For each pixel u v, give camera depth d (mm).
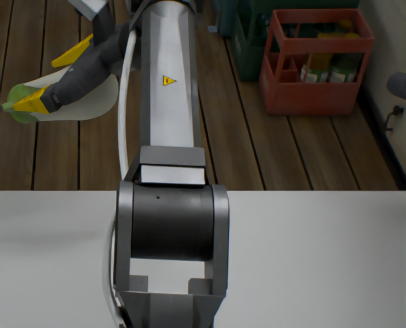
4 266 1026
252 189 2307
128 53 694
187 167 561
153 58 639
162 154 566
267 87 2591
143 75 634
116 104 2648
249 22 2871
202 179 553
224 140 2490
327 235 1066
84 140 2495
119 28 877
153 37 657
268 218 1093
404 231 1072
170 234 539
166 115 596
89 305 974
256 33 2805
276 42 2733
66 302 978
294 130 2528
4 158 2428
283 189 2305
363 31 2463
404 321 953
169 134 583
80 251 1046
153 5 679
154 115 596
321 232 1071
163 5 675
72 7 3176
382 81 2500
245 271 1016
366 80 2639
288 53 2640
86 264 1028
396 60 2392
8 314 964
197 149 568
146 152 568
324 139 2490
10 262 1031
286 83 2500
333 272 1014
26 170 2383
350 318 957
